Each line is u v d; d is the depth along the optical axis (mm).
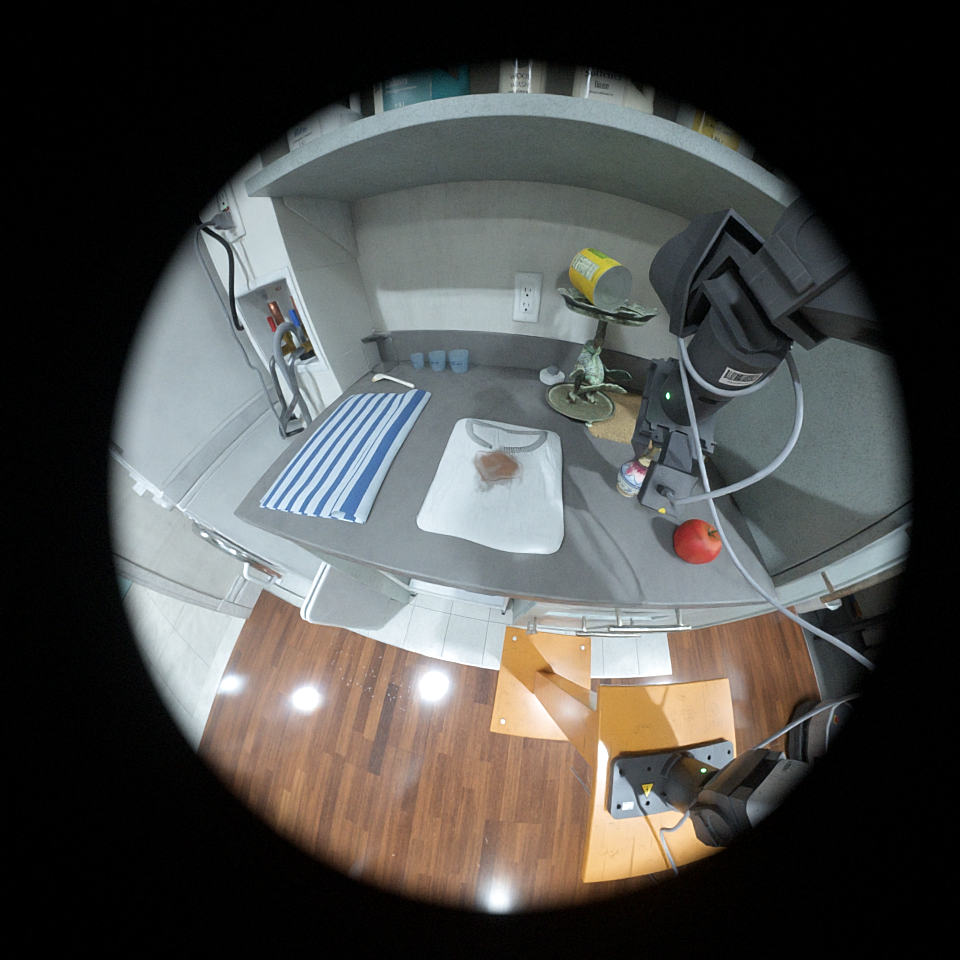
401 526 264
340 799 417
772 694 646
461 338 534
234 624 725
